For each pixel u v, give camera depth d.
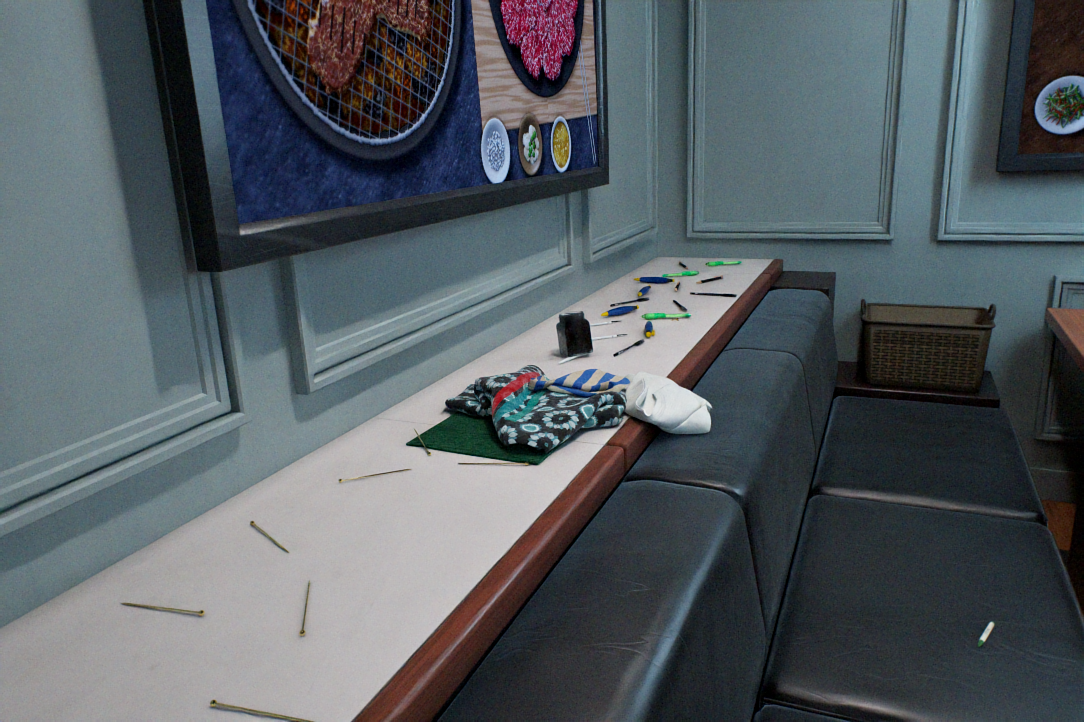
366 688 0.781
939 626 1.505
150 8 1.024
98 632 0.892
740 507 1.281
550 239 2.289
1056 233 2.749
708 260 3.186
